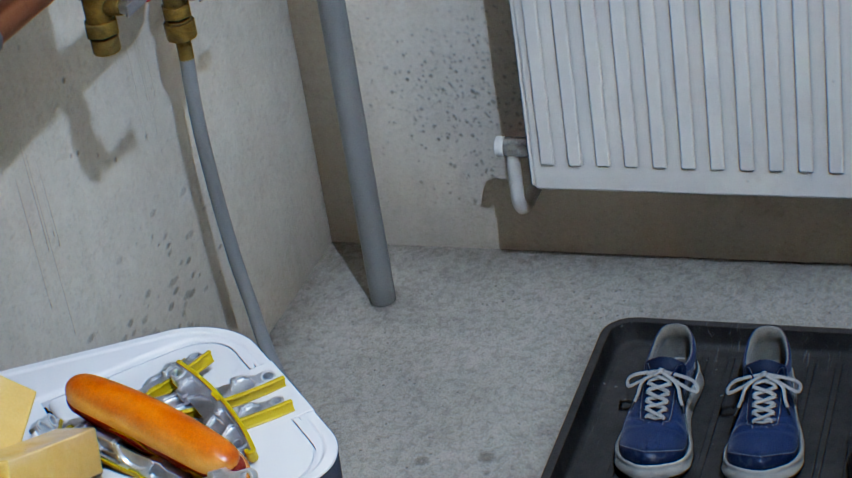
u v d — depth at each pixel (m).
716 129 1.959
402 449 1.943
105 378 1.164
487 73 2.162
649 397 1.859
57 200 1.707
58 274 1.714
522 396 1.999
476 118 2.199
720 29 1.901
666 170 2.010
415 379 2.058
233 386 1.212
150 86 1.874
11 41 1.618
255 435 1.175
